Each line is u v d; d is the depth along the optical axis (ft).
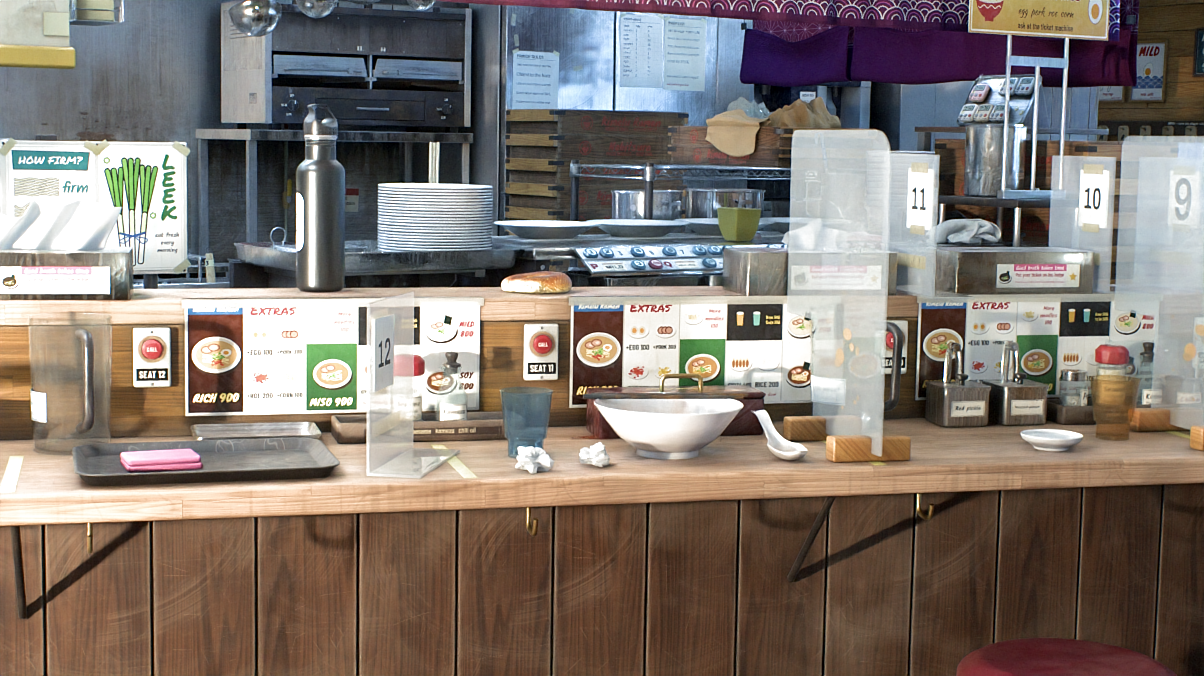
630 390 8.991
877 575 9.518
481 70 24.297
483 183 24.387
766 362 9.422
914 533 9.559
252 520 8.662
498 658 9.045
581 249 14.908
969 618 9.682
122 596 8.547
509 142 23.535
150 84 23.966
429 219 14.454
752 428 9.022
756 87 26.780
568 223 16.345
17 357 8.499
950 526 9.594
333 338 8.842
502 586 9.010
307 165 9.098
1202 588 10.024
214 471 7.536
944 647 9.663
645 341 9.244
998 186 16.566
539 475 7.872
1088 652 8.696
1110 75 18.142
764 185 26.512
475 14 24.369
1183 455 8.659
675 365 9.298
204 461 7.998
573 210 18.465
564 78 24.234
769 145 18.347
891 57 20.867
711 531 9.257
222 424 8.693
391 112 23.732
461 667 9.002
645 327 9.236
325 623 8.805
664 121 23.457
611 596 9.160
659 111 25.083
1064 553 9.783
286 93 22.950
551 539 9.048
